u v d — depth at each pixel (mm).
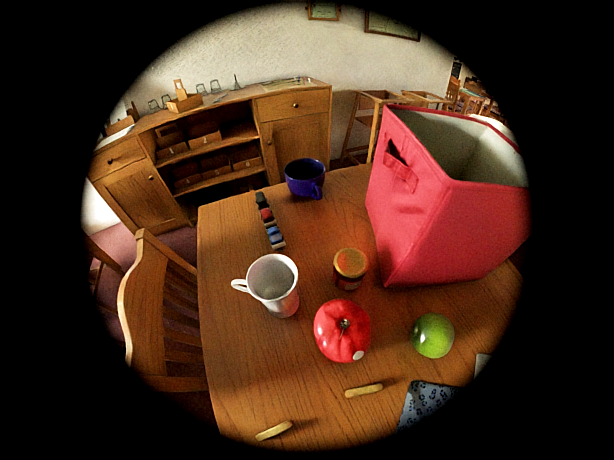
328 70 1397
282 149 1336
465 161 421
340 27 1141
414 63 1506
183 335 396
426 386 259
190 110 942
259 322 359
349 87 1559
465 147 395
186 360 360
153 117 1005
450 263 307
